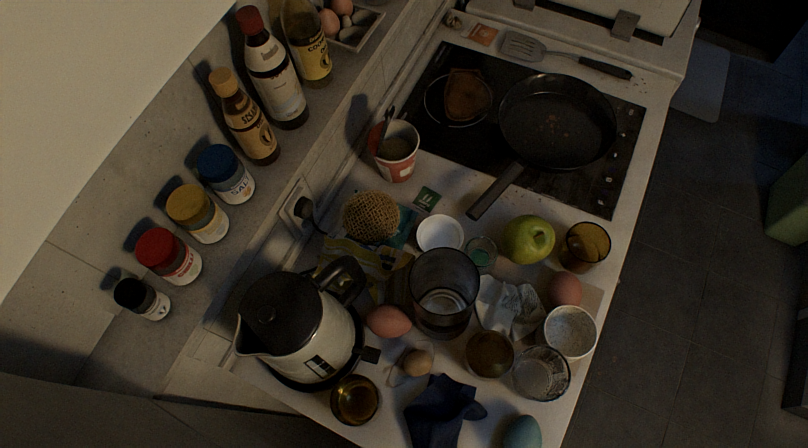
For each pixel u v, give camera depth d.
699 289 1.661
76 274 0.578
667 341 1.597
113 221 0.606
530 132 0.956
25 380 0.377
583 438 1.496
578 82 0.956
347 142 0.917
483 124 0.978
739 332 1.584
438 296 0.837
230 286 0.724
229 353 0.797
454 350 0.800
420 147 0.967
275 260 0.832
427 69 1.051
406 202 0.923
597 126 0.950
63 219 0.529
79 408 0.396
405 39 0.981
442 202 0.917
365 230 0.850
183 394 0.726
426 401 0.745
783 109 1.951
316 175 0.848
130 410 0.484
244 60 0.671
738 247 1.712
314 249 0.897
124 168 0.589
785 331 1.567
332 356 0.705
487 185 0.925
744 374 1.524
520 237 0.776
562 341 0.772
